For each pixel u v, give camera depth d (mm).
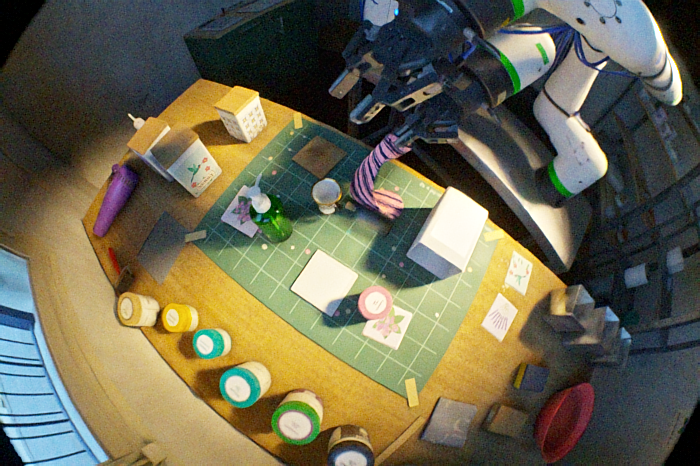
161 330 429
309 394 382
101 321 325
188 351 420
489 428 352
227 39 847
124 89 756
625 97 687
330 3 1536
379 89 214
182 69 1022
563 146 448
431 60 179
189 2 673
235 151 559
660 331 262
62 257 312
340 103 1613
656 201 403
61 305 220
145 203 519
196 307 448
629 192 832
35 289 158
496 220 1362
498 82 257
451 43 165
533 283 468
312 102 1617
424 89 190
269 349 430
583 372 390
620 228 811
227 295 458
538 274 475
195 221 503
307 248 485
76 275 336
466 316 450
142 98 910
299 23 1137
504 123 677
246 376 337
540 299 457
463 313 449
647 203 472
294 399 345
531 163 630
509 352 425
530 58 215
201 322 440
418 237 436
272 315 449
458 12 132
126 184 476
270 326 443
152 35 664
